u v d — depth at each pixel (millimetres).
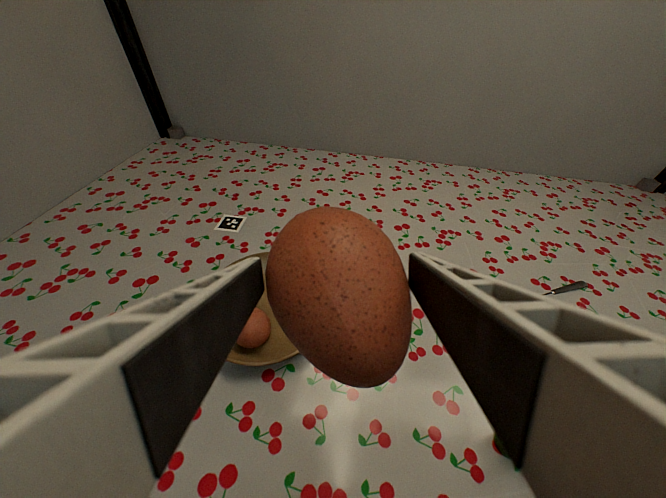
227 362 399
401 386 390
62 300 455
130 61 789
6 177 540
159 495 289
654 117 780
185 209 663
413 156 951
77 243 555
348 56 757
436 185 838
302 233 92
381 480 311
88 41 667
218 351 65
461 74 759
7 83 522
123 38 749
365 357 80
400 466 322
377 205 733
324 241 87
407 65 758
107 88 735
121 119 792
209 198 704
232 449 323
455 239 648
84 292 470
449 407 374
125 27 729
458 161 946
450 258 597
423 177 871
